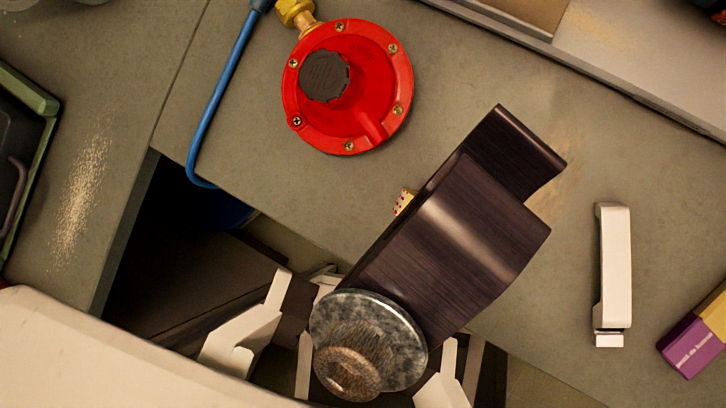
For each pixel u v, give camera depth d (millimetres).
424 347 143
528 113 418
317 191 470
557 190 415
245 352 150
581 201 411
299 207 476
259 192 485
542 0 378
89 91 531
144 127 515
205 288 1061
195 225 1233
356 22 416
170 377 129
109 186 531
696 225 387
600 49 372
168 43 501
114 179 529
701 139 382
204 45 491
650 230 398
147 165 531
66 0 534
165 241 1176
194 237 1278
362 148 421
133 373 126
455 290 135
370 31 414
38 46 549
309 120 427
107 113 526
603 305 366
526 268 426
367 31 415
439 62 434
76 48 533
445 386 166
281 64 471
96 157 534
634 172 398
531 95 416
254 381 1517
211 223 1221
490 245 130
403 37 440
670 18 356
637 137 396
